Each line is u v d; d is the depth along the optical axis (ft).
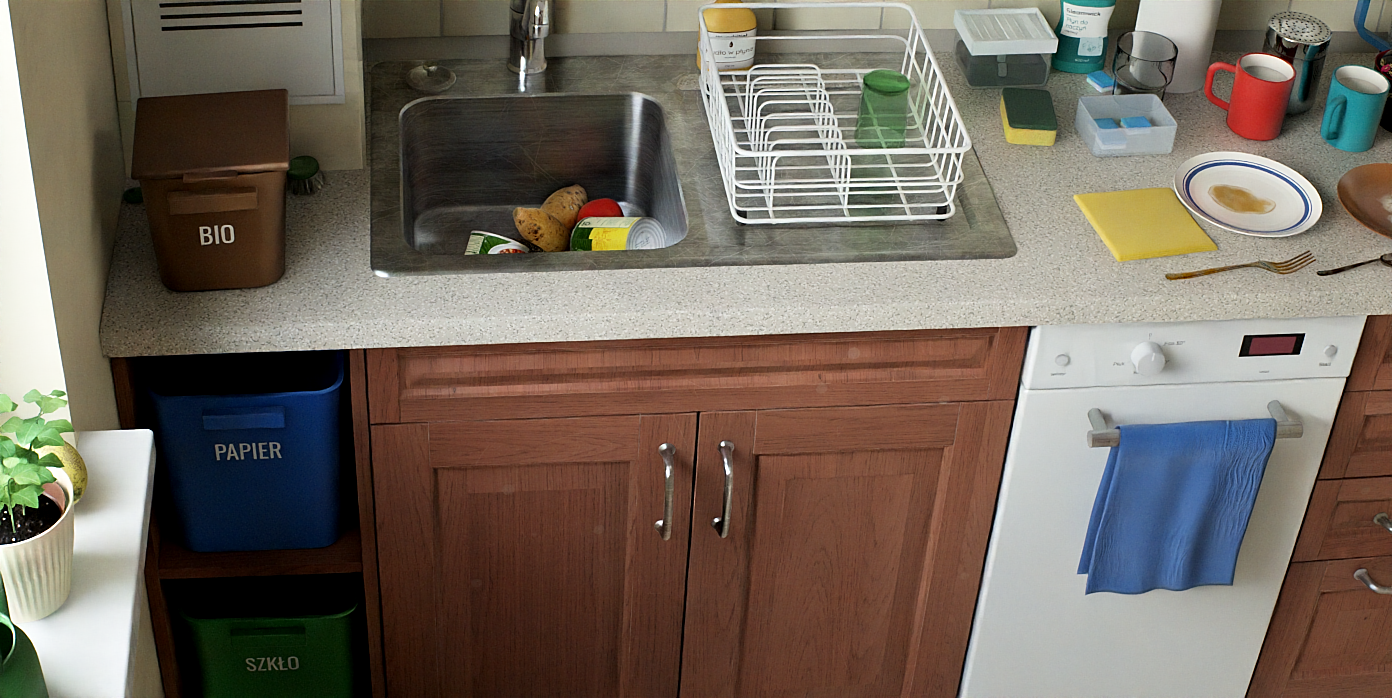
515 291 7.894
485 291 7.884
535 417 8.264
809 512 8.756
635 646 9.124
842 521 8.812
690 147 8.756
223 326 7.630
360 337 7.735
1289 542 9.205
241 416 8.065
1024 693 9.603
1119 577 8.881
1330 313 8.259
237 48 8.073
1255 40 9.739
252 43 8.068
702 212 8.366
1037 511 8.872
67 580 6.364
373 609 8.801
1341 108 8.951
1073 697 9.668
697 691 9.355
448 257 8.032
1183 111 9.243
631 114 9.134
